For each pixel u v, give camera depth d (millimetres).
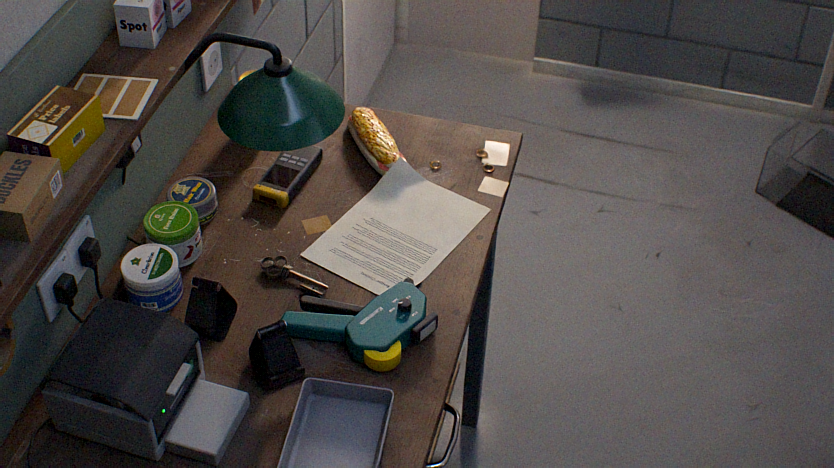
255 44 1583
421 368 1719
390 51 4001
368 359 1695
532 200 3404
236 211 1982
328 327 1730
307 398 1657
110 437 1565
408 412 1653
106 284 1835
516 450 2696
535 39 3907
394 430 1627
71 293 1656
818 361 2932
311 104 1608
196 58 1628
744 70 3719
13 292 1268
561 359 2922
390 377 1704
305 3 2747
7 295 1264
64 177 1428
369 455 1587
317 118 1609
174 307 1801
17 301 1272
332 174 2067
